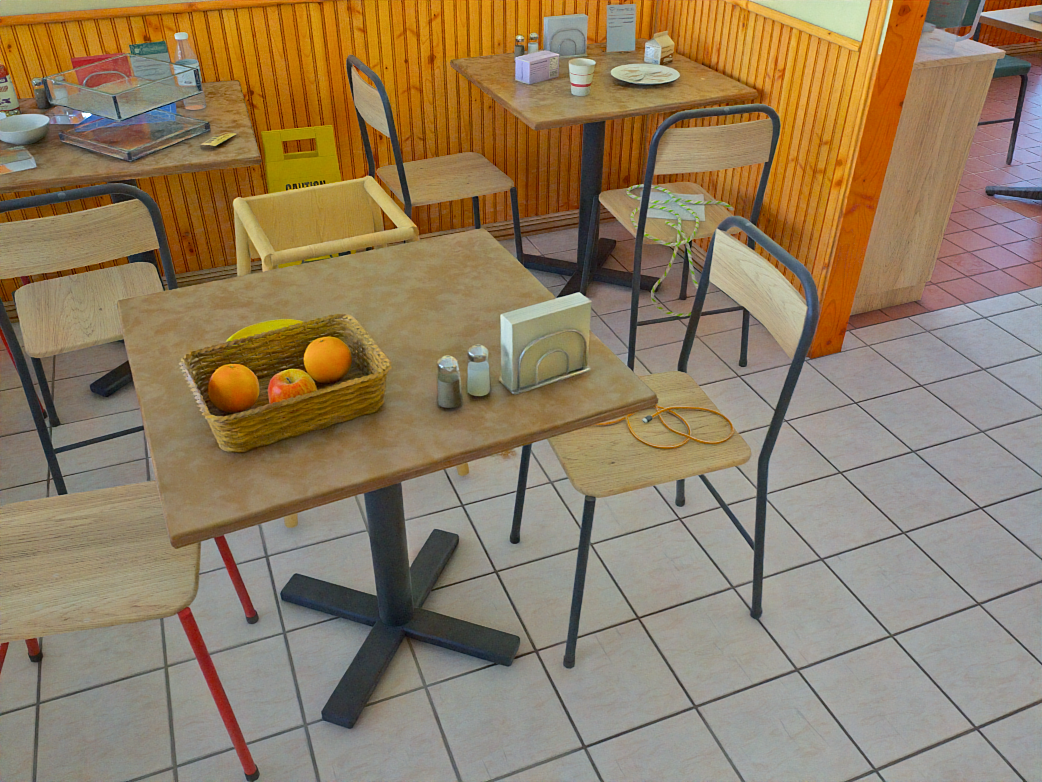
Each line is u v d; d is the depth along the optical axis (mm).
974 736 1780
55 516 1622
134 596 1469
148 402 1425
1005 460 2481
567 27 3019
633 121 3538
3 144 2361
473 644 1913
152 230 1999
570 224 3676
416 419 1392
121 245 1975
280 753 1742
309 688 1863
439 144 3288
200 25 2784
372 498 1737
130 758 1731
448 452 1327
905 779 1704
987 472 2439
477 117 3286
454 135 3291
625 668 1908
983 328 3056
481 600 2060
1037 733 1786
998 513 2307
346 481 1272
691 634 1983
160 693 1852
